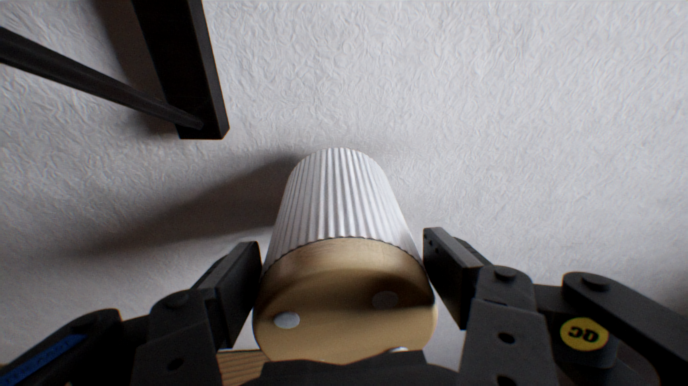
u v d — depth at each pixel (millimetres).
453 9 147
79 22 138
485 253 283
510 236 269
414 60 162
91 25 139
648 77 179
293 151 193
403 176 214
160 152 185
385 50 157
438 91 174
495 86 175
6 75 150
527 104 184
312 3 141
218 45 149
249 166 197
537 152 209
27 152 178
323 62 158
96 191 200
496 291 63
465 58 163
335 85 167
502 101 182
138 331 66
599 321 56
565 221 262
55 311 287
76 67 74
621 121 198
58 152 179
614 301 57
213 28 144
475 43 158
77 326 60
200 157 190
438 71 166
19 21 136
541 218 256
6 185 191
